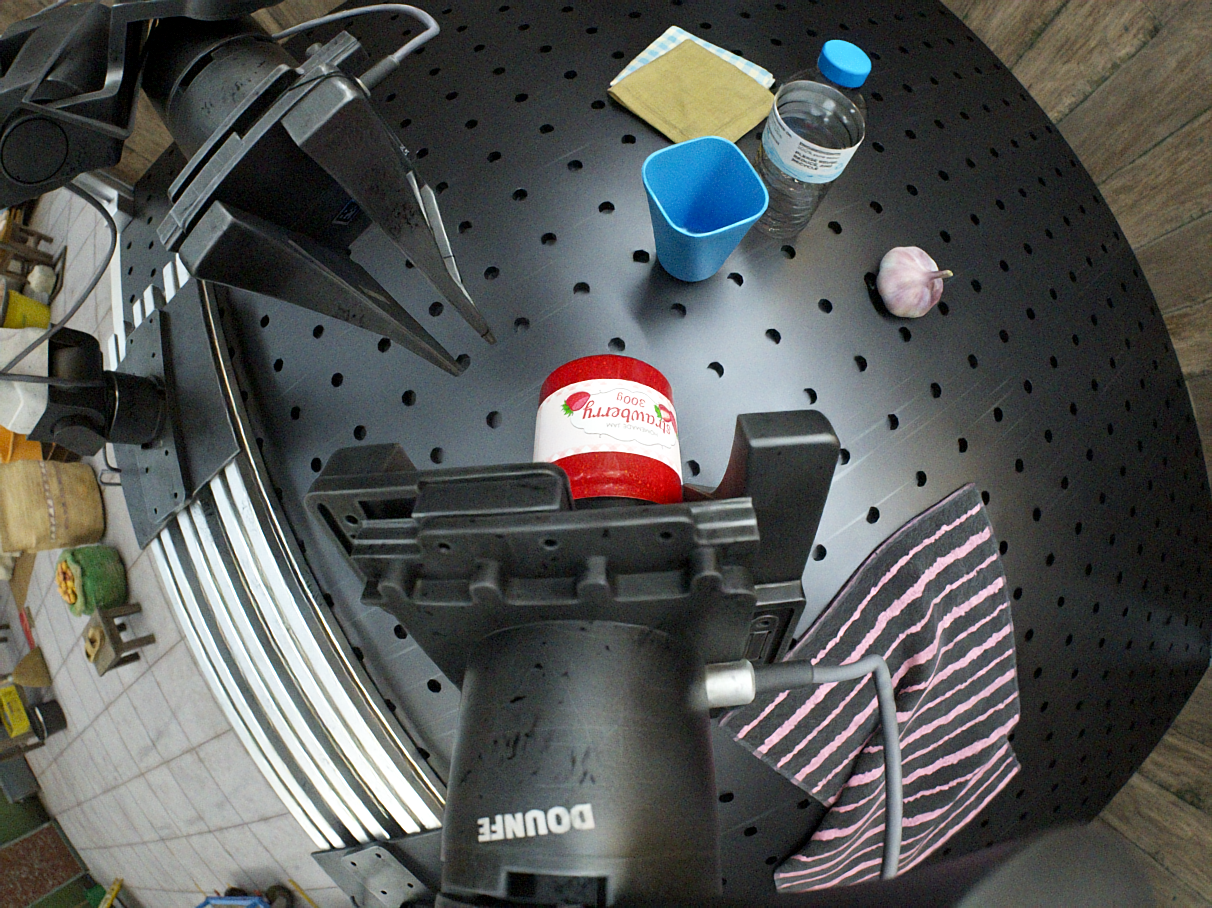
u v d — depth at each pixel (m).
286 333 0.370
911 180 0.337
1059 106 0.300
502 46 0.371
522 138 0.363
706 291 0.345
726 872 0.319
